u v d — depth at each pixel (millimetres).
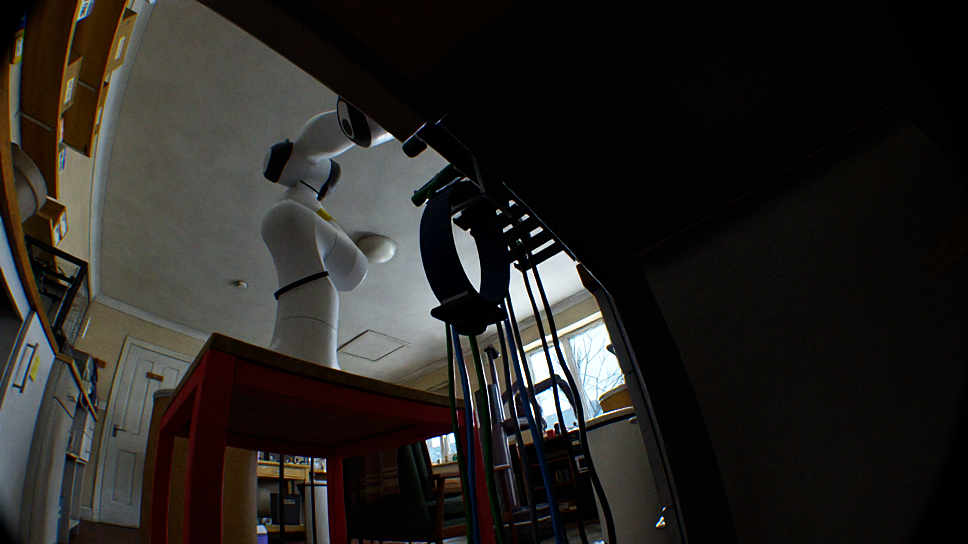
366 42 115
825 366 238
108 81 1070
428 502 1631
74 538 954
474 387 4503
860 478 171
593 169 303
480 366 139
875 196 226
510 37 115
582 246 247
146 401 2645
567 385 2884
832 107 212
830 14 142
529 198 201
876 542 129
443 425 449
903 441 148
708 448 223
